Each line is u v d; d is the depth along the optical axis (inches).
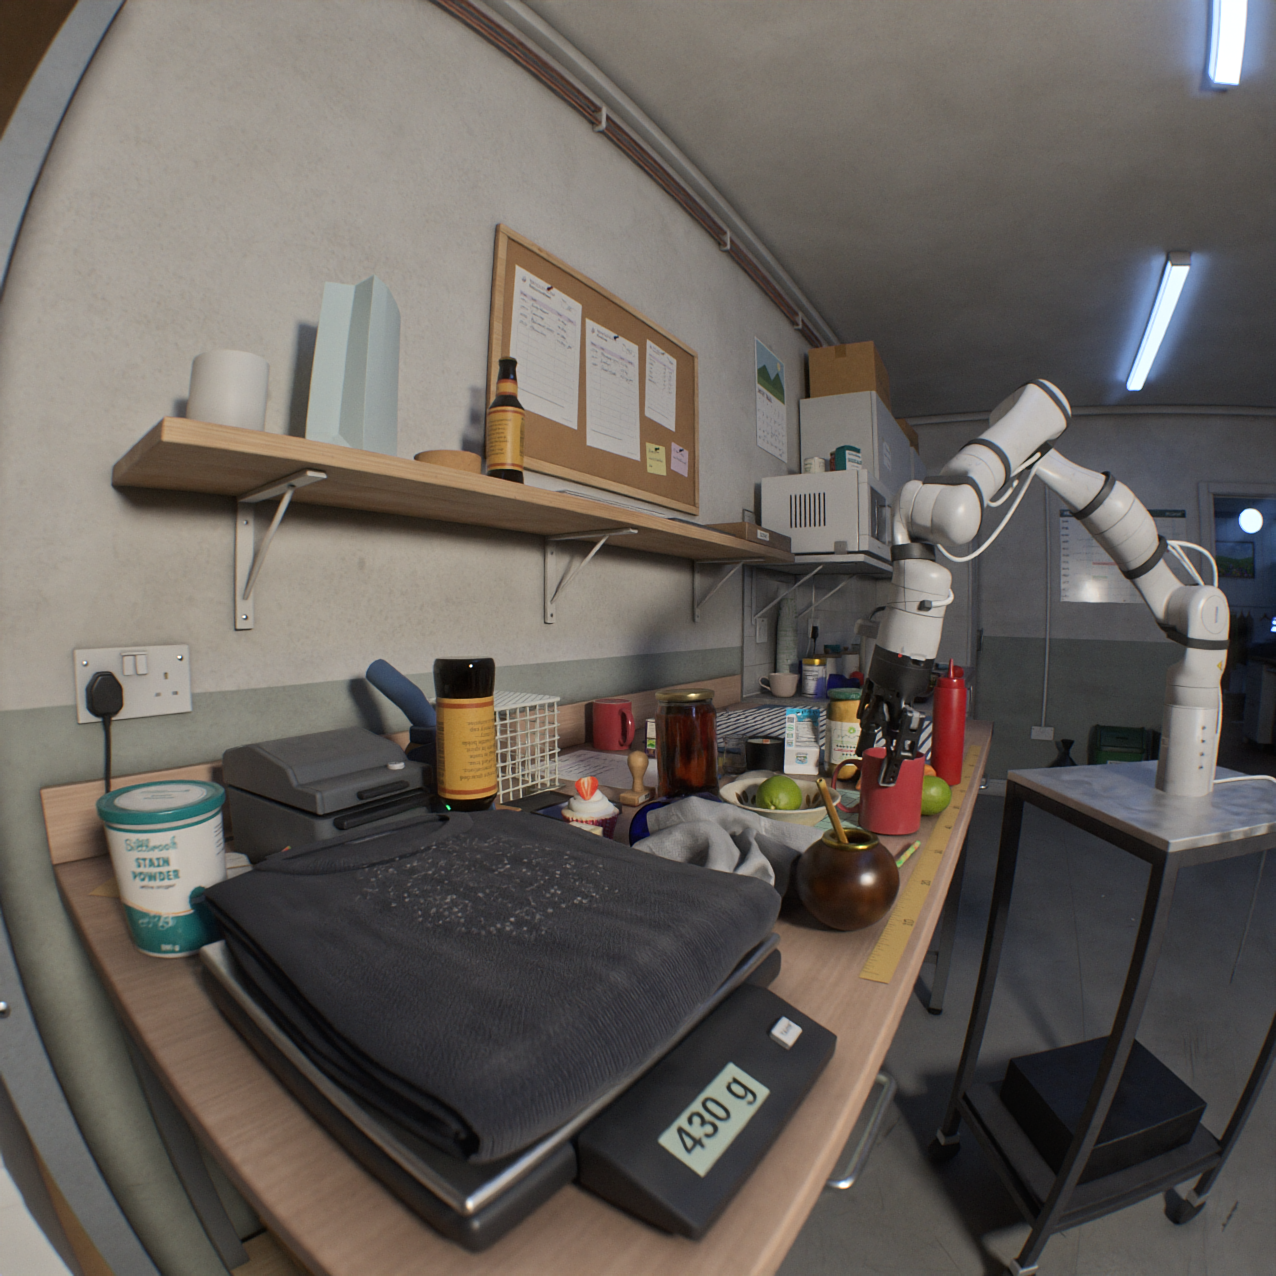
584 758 47.52
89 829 22.47
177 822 16.24
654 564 62.99
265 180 26.98
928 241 76.39
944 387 134.29
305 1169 9.31
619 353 55.57
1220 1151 26.40
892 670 28.06
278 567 31.35
